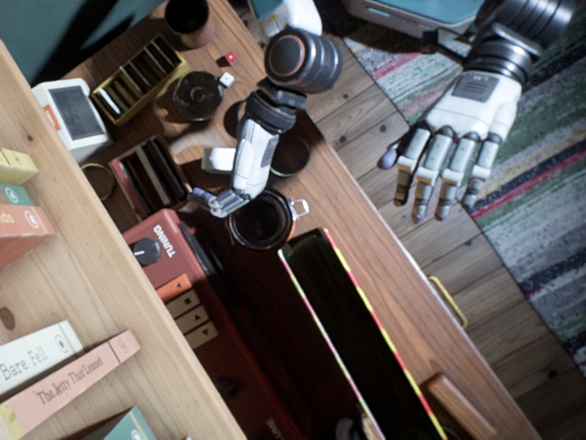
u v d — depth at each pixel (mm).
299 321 902
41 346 433
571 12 612
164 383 473
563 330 1457
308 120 920
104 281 491
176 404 469
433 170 585
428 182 587
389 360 619
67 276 499
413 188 1567
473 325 1510
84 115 953
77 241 499
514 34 624
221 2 966
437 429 604
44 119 516
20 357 400
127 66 967
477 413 810
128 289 485
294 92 716
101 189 993
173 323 486
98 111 987
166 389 472
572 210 1470
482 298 1509
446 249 1537
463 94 606
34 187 512
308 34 670
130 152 944
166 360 474
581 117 1480
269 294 916
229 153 859
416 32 1483
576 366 1450
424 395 854
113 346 432
